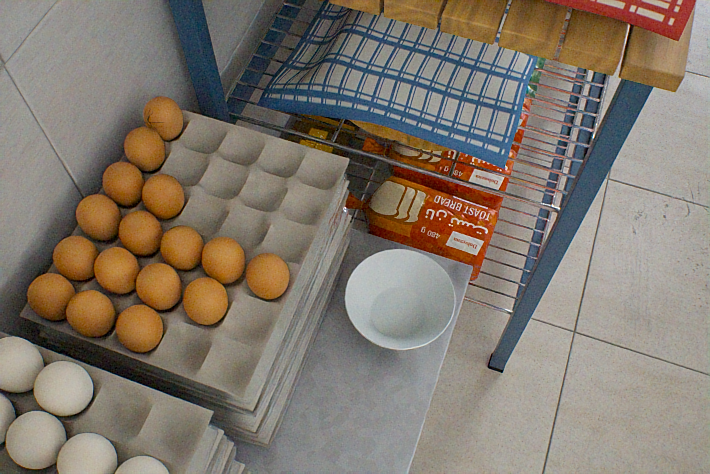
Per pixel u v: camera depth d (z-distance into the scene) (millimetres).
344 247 957
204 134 843
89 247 716
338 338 942
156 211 753
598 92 1065
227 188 810
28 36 650
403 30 1058
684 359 1412
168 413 600
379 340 899
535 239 1329
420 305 961
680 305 1471
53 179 748
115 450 580
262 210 783
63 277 702
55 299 684
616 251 1536
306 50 1092
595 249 1538
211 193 794
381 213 1222
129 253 713
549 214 1347
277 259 704
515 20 680
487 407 1362
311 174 814
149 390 599
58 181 758
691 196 1607
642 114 1727
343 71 1012
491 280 1499
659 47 663
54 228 777
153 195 741
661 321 1453
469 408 1361
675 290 1489
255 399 713
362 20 1062
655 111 1732
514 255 1529
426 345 938
